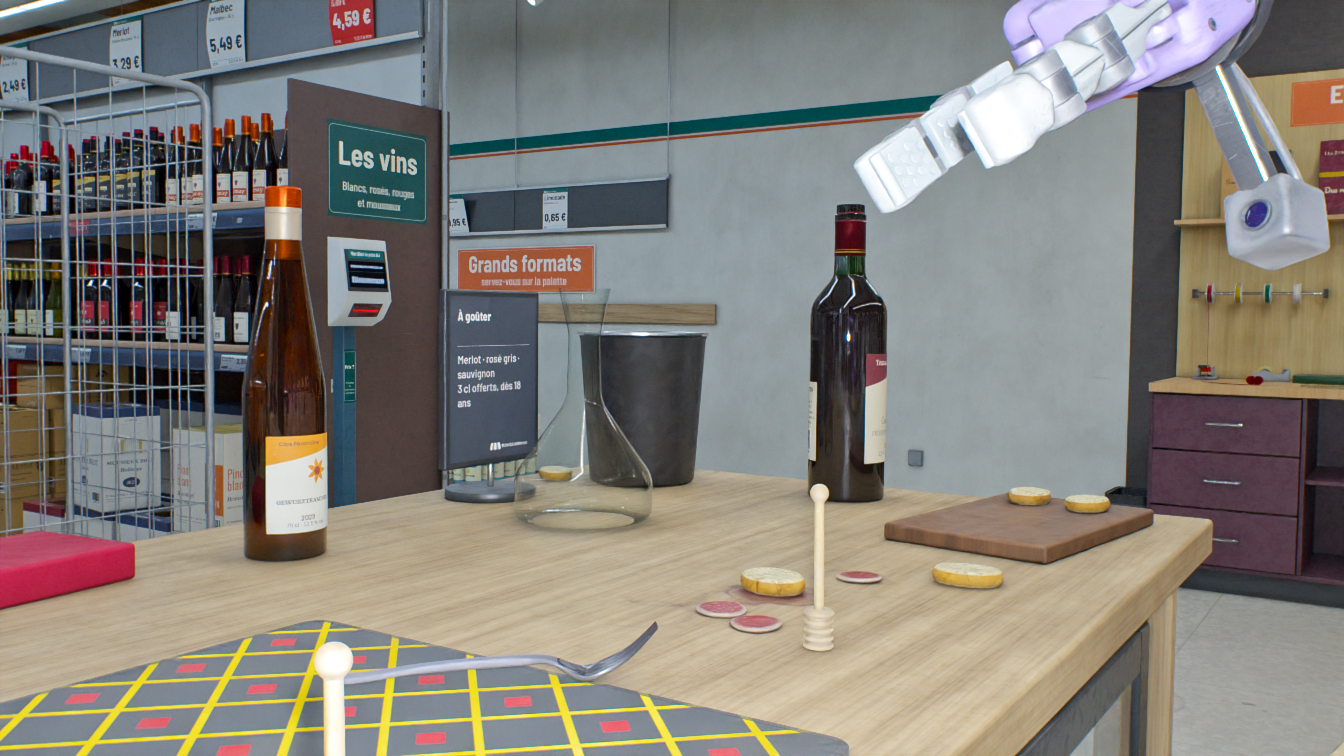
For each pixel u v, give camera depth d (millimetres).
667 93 7118
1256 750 3125
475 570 989
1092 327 5756
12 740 580
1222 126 393
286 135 3548
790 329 6703
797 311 6673
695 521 1235
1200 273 5450
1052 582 967
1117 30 325
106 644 759
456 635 789
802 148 6616
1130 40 327
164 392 4870
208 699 645
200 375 4724
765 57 6728
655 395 1452
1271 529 4770
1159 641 1269
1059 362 5853
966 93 365
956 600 901
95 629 794
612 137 7362
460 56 8073
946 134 352
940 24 6134
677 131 7085
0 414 4107
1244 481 4819
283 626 807
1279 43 5249
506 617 837
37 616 826
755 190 6798
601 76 7396
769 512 1296
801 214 6635
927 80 6185
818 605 766
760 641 782
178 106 3055
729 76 6868
